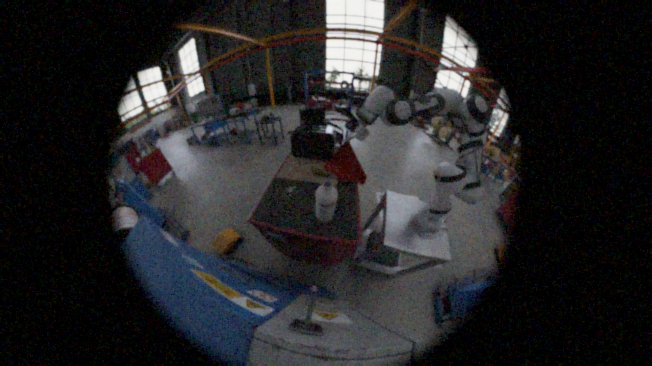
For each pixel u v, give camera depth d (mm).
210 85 8187
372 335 68
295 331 74
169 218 1050
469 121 232
